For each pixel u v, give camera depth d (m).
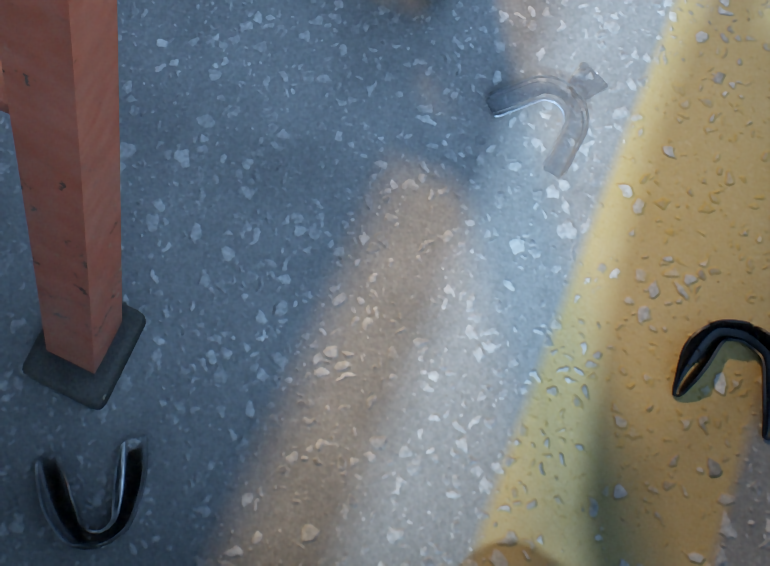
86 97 0.434
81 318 0.595
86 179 0.479
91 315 0.588
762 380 0.672
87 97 0.435
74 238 0.521
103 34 0.423
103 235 0.544
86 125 0.449
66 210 0.502
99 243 0.543
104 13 0.414
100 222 0.529
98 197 0.508
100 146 0.479
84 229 0.509
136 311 0.671
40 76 0.421
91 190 0.493
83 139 0.452
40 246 0.545
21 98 0.441
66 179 0.478
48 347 0.653
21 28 0.401
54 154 0.465
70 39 0.393
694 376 0.673
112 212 0.542
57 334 0.630
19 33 0.404
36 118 0.448
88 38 0.409
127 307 0.671
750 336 0.686
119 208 0.552
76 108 0.428
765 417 0.665
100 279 0.574
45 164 0.476
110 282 0.598
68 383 0.655
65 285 0.570
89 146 0.464
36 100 0.437
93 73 0.430
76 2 0.383
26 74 0.425
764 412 0.665
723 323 0.682
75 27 0.392
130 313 0.669
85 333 0.610
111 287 0.605
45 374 0.656
